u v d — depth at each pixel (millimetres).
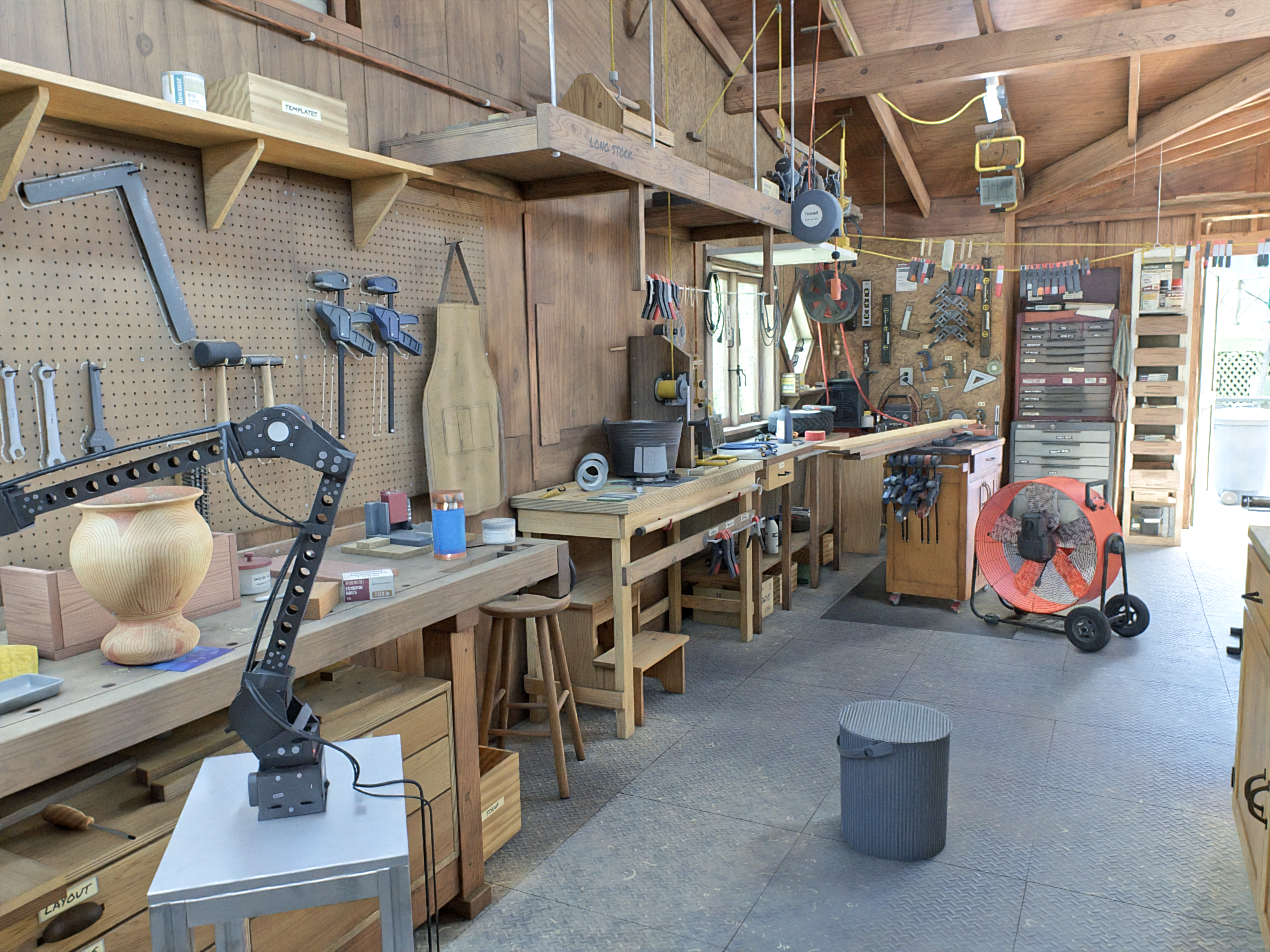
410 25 2944
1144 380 6486
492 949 2241
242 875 1174
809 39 5037
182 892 1149
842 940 2243
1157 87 5202
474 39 3231
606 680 3611
